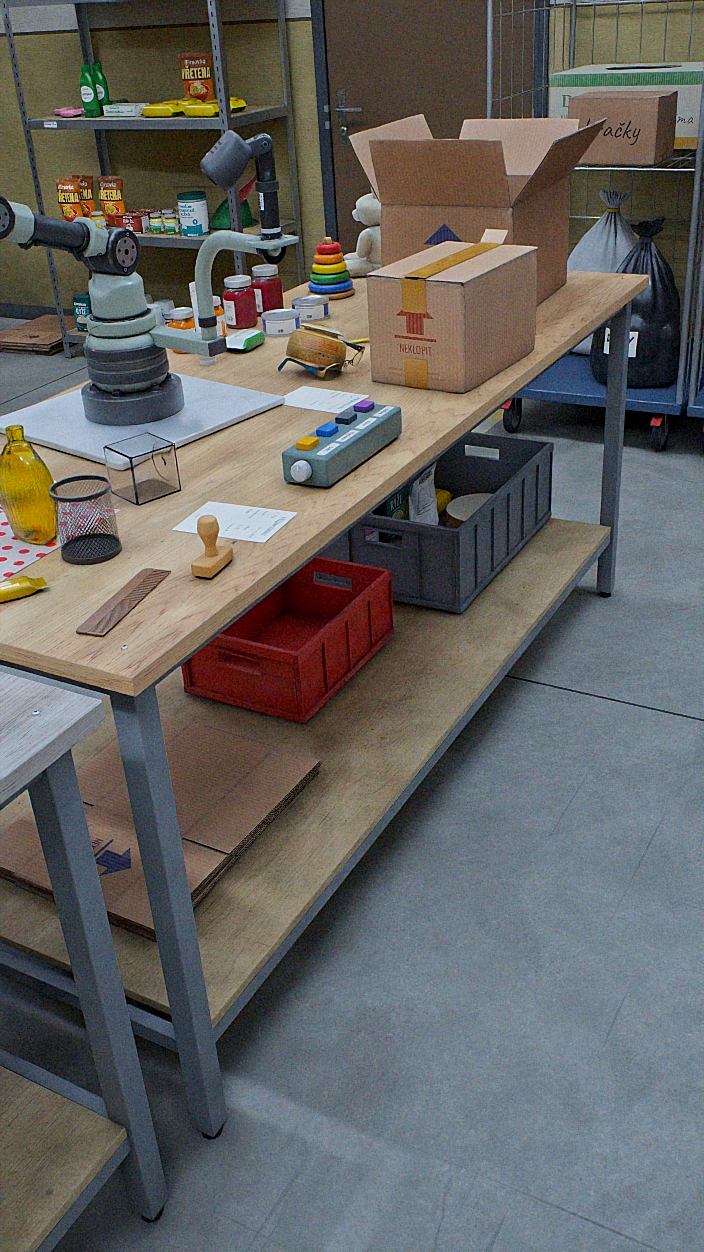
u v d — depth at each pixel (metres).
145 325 1.955
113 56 5.327
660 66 4.033
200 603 1.425
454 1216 1.617
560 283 2.699
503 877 2.215
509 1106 1.768
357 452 1.771
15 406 4.989
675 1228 1.582
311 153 5.068
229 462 1.843
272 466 1.817
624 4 4.197
